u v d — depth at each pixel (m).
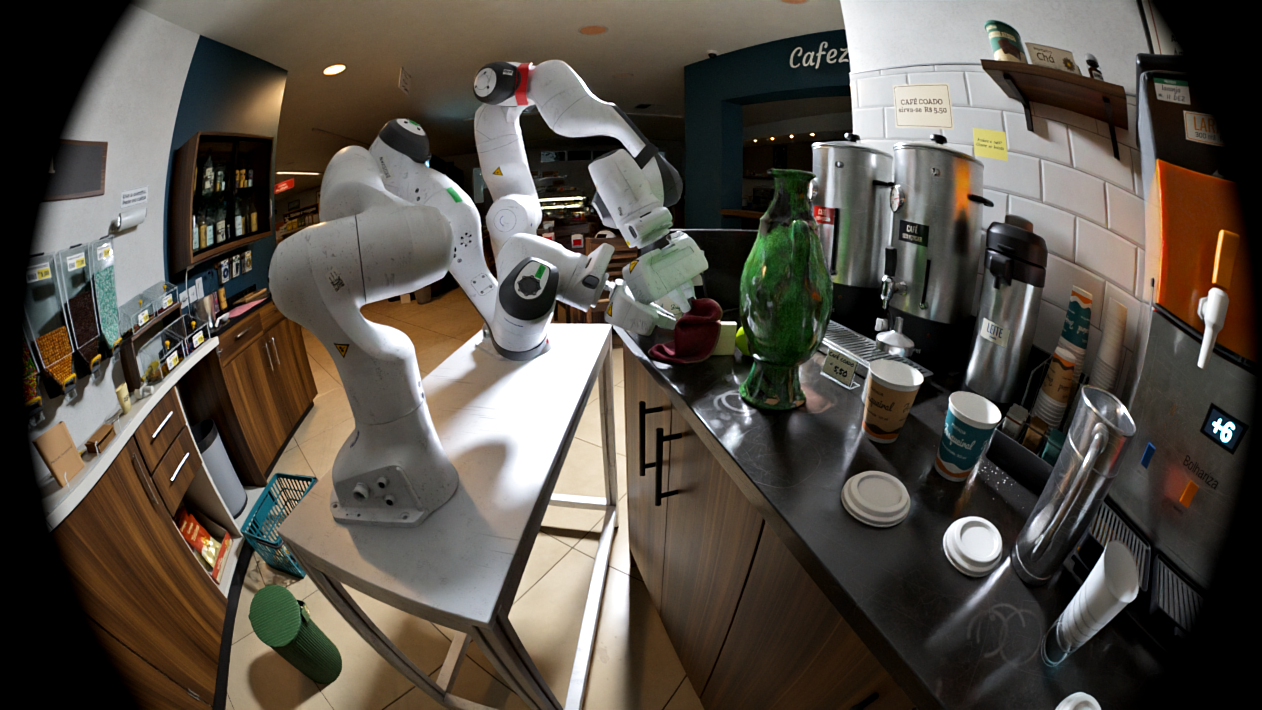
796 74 2.598
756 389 0.563
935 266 0.577
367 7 1.239
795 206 0.460
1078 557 0.143
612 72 3.943
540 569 1.249
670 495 0.706
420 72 2.881
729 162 3.713
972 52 0.432
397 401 0.419
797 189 0.453
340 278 0.335
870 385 0.455
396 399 0.418
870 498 0.350
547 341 0.993
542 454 0.605
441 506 0.477
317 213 4.814
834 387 0.608
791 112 5.468
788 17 2.078
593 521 1.494
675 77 4.153
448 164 10.023
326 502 0.434
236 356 1.202
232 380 1.138
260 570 0.830
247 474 1.125
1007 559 0.223
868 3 0.654
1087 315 0.315
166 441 0.449
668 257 0.692
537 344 0.670
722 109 3.456
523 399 0.768
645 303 0.650
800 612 0.351
